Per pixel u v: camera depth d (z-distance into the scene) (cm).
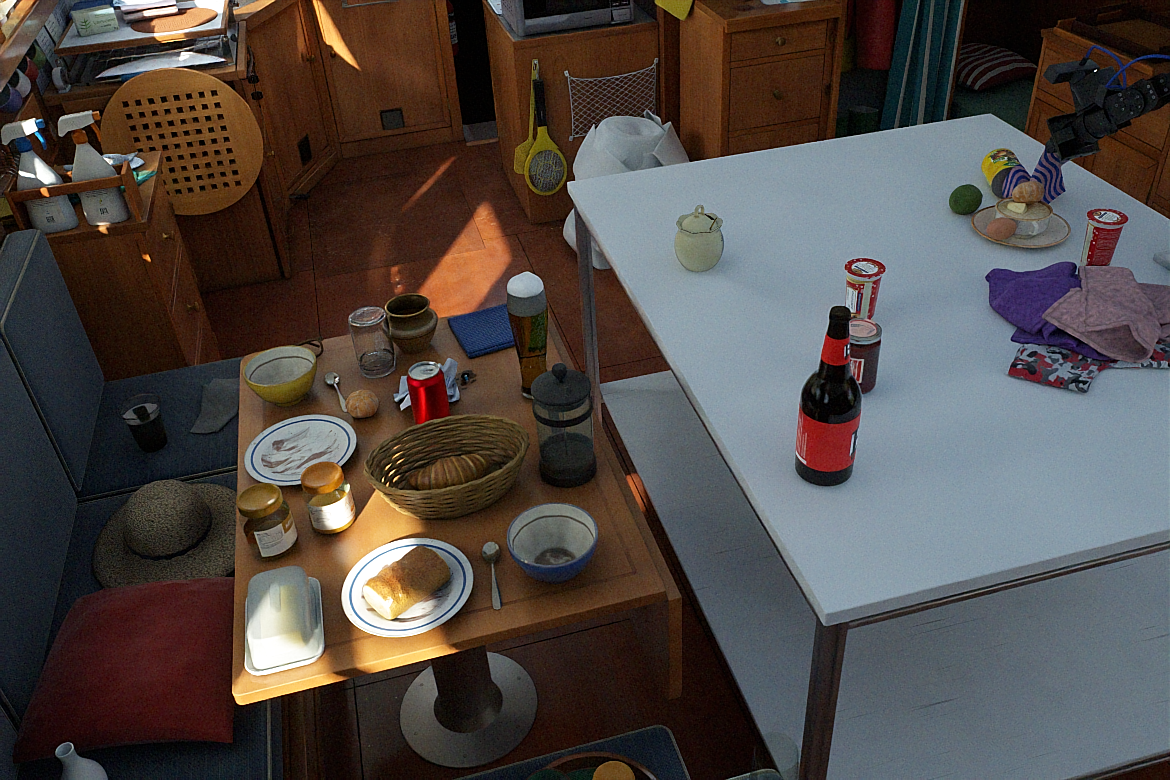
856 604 128.7
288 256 390.2
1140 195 293.7
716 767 203.0
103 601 177.0
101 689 160.5
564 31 371.1
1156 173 286.2
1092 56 299.6
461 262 383.4
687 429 255.9
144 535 191.4
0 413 180.7
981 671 190.8
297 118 432.9
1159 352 165.7
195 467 222.0
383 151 477.0
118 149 331.5
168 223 278.7
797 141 360.5
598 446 174.6
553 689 220.8
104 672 162.4
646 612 165.9
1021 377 164.9
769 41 336.4
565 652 228.9
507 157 432.9
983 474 147.2
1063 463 148.1
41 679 165.6
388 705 219.9
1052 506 141.0
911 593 129.8
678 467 244.1
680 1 351.3
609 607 145.5
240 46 355.4
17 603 171.5
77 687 160.9
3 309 196.4
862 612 129.5
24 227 235.5
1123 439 151.7
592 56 373.6
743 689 190.7
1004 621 200.2
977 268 195.2
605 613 146.0
